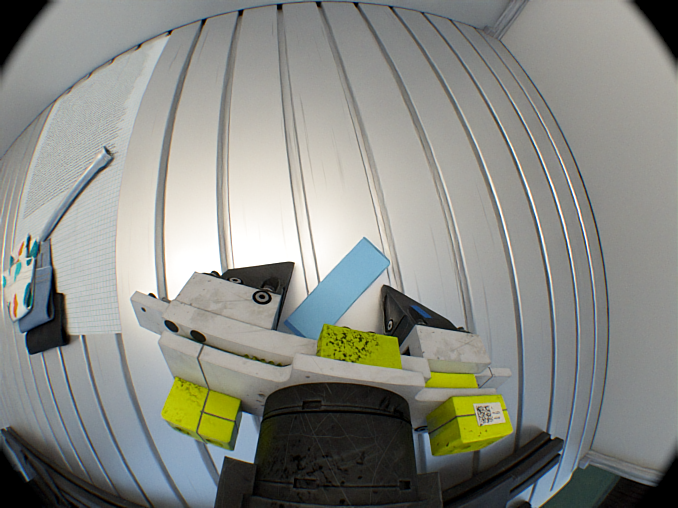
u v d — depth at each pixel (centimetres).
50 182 15.4
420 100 22.2
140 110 18.4
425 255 19.4
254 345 8.1
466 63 25.1
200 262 17.2
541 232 21.7
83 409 12.6
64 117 16.6
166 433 14.3
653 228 13.1
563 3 10.8
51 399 11.2
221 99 19.6
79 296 14.8
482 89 24.3
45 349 11.8
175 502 12.5
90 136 17.1
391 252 19.9
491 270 20.0
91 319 14.7
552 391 19.5
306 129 19.9
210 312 8.6
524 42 24.3
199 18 21.3
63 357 13.1
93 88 18.0
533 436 18.0
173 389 7.6
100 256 15.8
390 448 5.7
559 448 14.0
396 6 26.3
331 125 20.3
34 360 11.5
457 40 26.3
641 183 13.9
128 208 16.9
